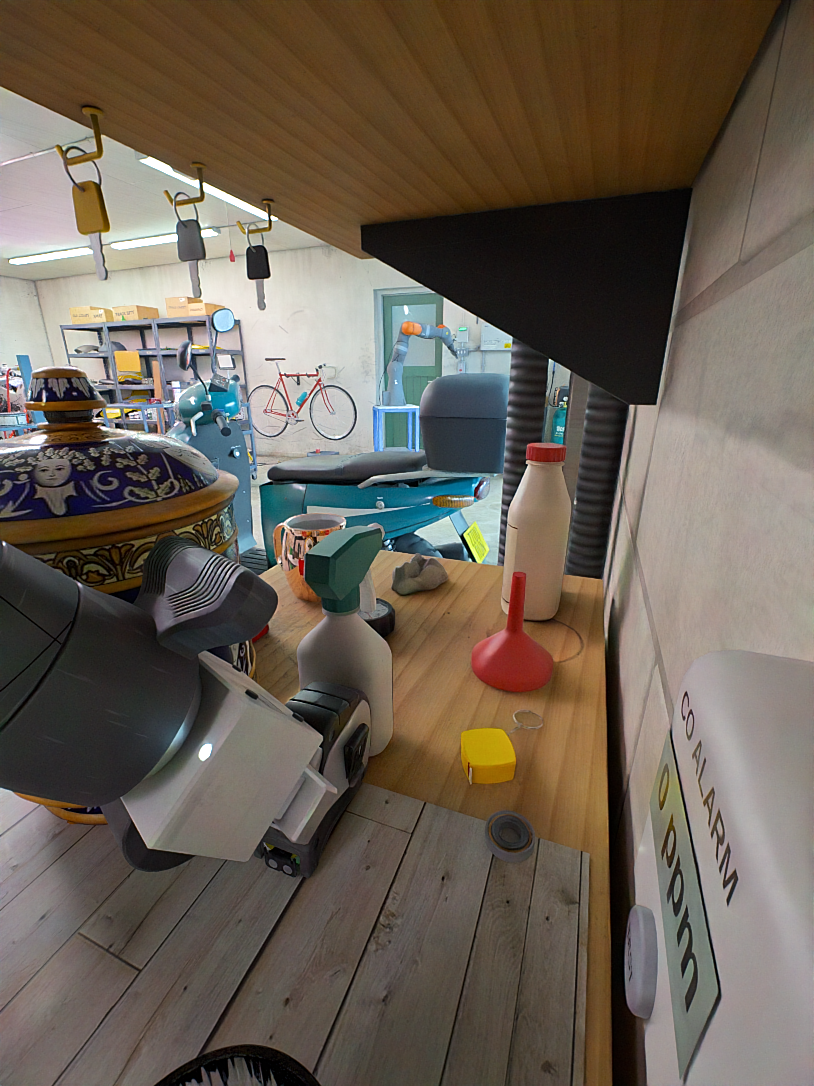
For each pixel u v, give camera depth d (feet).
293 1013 0.692
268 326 19.985
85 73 0.782
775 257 0.606
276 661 1.580
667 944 0.260
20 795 0.918
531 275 1.478
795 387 0.491
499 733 1.175
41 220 14.748
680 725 0.304
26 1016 0.683
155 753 0.562
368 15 0.663
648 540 1.365
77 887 0.865
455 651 1.636
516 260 1.479
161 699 0.565
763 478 0.548
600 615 1.880
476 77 0.805
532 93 0.851
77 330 22.293
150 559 0.737
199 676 0.685
